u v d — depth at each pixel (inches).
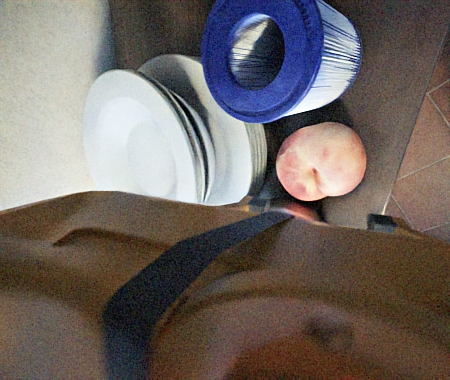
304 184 11.06
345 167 10.14
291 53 7.51
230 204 5.33
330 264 2.74
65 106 18.76
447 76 37.70
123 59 19.33
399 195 46.05
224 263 2.83
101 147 15.28
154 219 3.62
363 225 13.25
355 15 10.70
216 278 2.60
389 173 11.84
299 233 3.40
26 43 16.03
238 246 3.02
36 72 16.83
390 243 3.23
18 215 3.07
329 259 2.83
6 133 16.50
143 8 16.77
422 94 10.30
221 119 13.60
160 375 2.05
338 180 10.46
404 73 10.41
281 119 13.93
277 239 3.22
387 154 11.64
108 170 15.78
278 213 3.98
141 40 17.74
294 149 10.94
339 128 10.43
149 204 4.14
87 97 13.94
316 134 10.64
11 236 2.70
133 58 18.71
